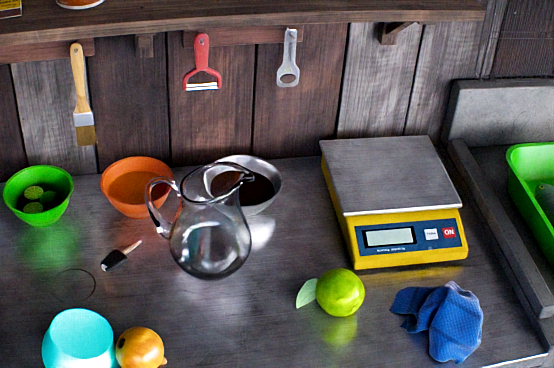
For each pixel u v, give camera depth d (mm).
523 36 1377
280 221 1386
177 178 1462
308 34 1346
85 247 1303
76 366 1044
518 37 1377
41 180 1375
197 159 1494
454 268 1315
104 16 1045
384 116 1513
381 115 1510
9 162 1401
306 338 1180
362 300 1194
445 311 1157
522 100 1497
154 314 1198
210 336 1172
